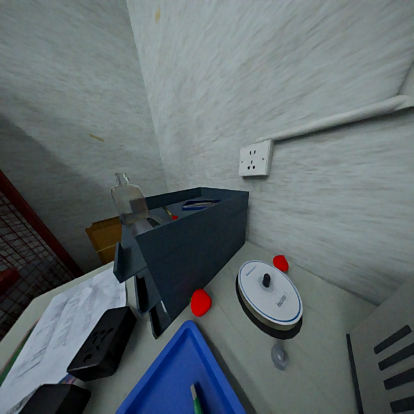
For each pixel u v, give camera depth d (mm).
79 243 693
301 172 229
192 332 161
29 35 447
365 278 202
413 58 123
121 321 160
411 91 120
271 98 232
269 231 328
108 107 648
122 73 656
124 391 130
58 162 568
